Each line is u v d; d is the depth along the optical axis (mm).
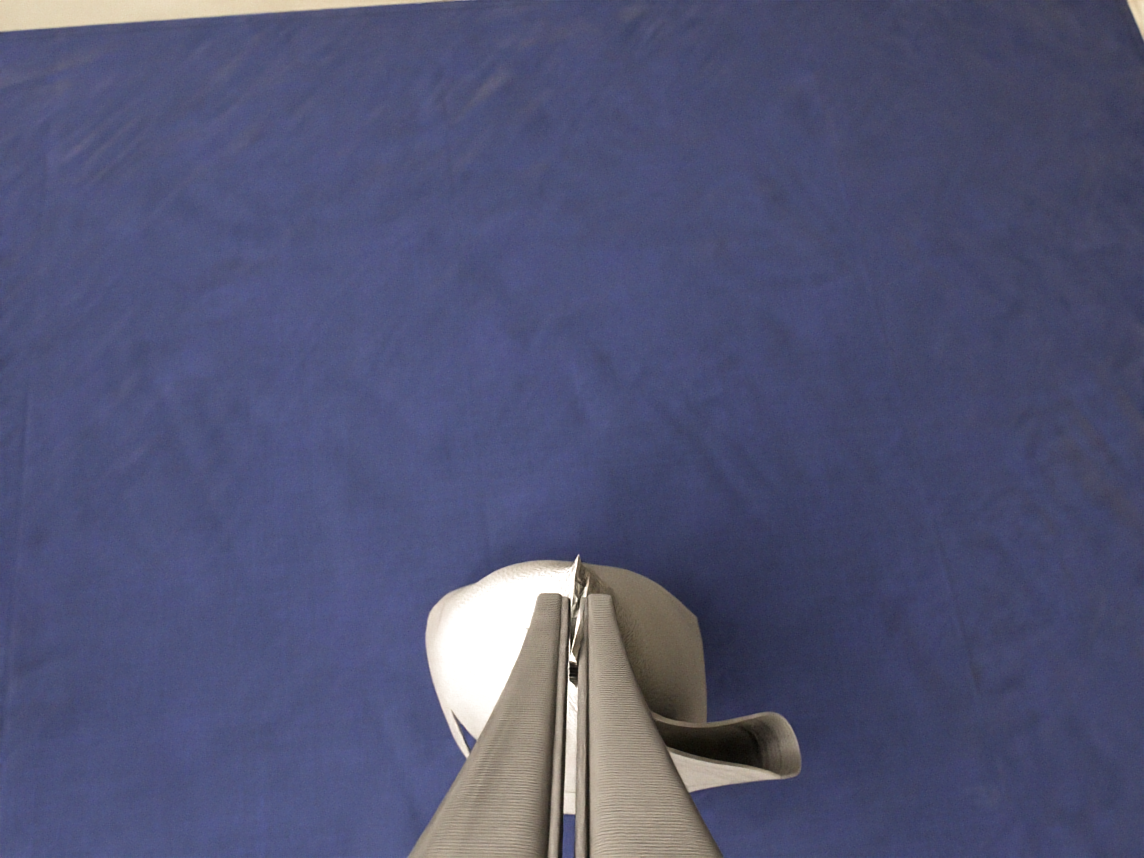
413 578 583
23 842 518
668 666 305
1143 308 682
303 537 587
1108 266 693
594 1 752
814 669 577
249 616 569
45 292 635
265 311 640
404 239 666
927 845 546
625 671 109
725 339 653
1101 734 574
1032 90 747
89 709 545
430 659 481
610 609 121
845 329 661
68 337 625
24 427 602
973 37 763
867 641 585
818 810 549
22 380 613
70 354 621
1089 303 681
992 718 573
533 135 703
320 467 604
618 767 95
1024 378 656
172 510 588
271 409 616
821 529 609
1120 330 674
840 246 685
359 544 588
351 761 543
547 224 677
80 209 659
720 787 550
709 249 678
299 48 719
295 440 609
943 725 570
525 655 111
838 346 656
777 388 642
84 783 531
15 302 632
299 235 662
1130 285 688
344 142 691
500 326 646
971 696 577
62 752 536
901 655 584
